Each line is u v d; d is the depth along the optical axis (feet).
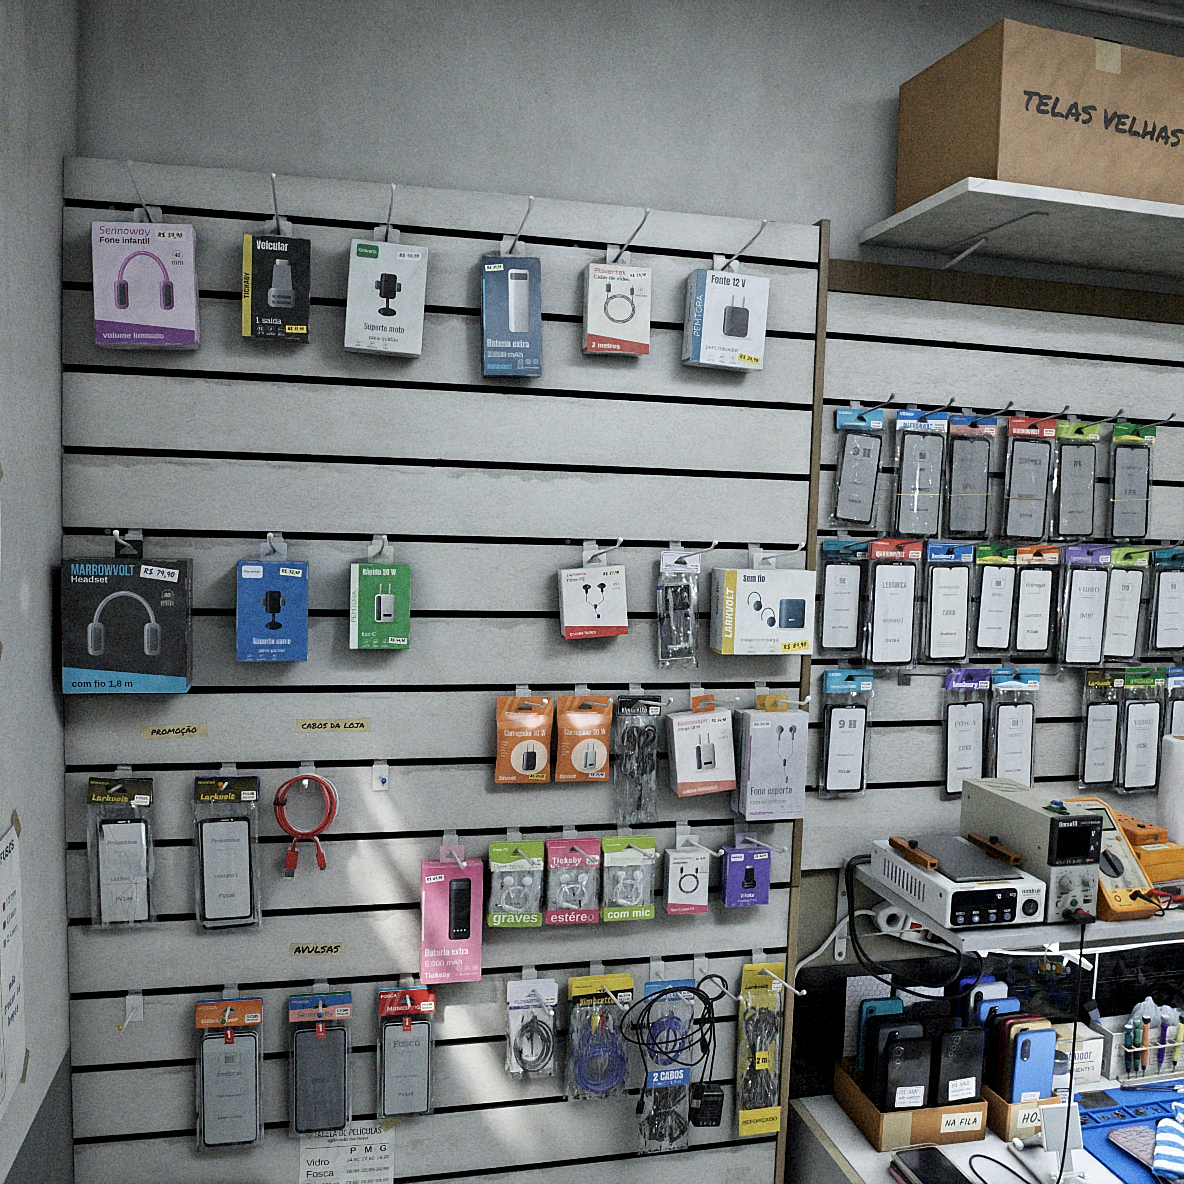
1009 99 4.545
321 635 4.731
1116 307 5.748
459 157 4.954
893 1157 5.199
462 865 4.416
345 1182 4.954
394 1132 4.990
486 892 5.000
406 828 4.889
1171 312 5.832
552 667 4.985
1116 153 4.723
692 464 5.062
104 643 4.316
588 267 4.762
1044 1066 5.386
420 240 4.690
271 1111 4.850
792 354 5.132
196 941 4.712
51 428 4.263
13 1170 3.766
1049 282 5.640
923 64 5.449
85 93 4.566
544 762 4.908
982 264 5.616
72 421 4.425
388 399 4.715
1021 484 5.602
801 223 5.366
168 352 4.490
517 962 5.063
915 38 5.427
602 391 4.933
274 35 4.724
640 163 5.152
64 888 4.542
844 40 5.340
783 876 5.347
